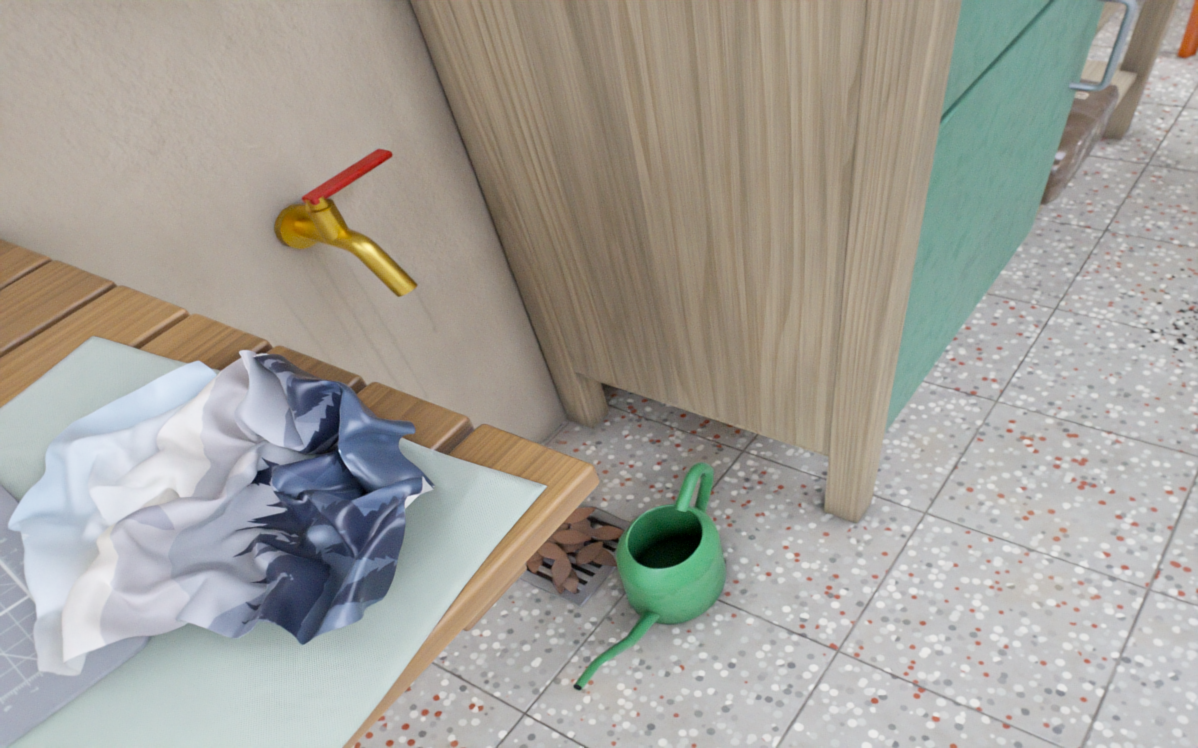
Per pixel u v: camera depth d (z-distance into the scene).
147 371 0.449
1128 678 0.944
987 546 1.081
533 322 1.131
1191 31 1.798
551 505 0.355
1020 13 0.710
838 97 0.627
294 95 0.722
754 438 1.257
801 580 1.082
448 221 0.935
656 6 0.643
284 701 0.307
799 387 0.948
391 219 0.868
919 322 0.916
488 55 0.775
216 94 0.668
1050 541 1.074
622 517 1.187
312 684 0.310
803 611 1.051
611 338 1.067
